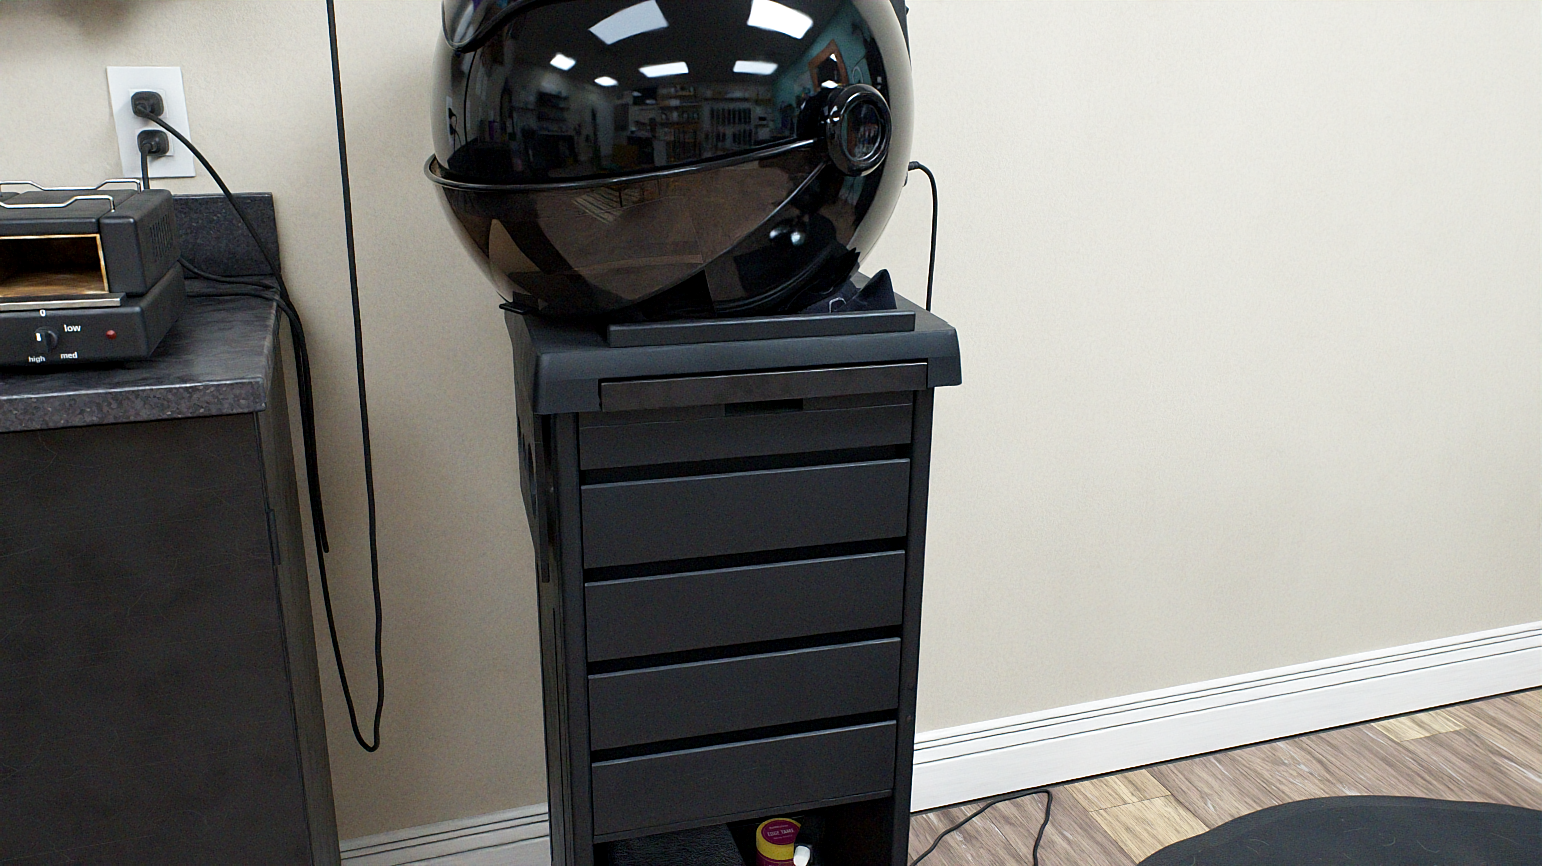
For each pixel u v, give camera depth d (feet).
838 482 3.954
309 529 4.889
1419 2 5.810
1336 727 7.150
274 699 3.576
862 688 4.229
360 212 4.583
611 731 4.020
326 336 4.681
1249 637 6.737
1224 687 6.765
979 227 5.432
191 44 4.241
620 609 3.890
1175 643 6.576
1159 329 5.912
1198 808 6.371
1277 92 5.712
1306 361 6.265
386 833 5.405
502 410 4.991
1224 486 6.347
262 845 3.706
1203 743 6.806
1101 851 6.030
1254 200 5.857
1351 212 6.064
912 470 4.007
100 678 3.398
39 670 3.339
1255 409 6.255
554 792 4.847
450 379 4.884
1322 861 5.936
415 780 5.380
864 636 4.250
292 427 4.745
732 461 3.911
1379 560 6.874
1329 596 6.836
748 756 4.193
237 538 3.399
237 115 4.353
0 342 3.152
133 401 3.153
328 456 4.824
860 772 4.339
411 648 5.184
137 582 3.350
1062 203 5.528
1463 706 7.364
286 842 3.728
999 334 5.634
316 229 4.553
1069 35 5.286
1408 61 5.894
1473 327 6.558
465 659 5.279
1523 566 7.270
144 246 3.301
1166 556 6.368
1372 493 6.698
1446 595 7.136
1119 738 6.591
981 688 6.244
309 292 4.613
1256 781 6.605
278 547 3.468
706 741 4.214
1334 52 5.744
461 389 4.911
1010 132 5.338
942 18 5.079
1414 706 7.271
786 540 3.970
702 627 3.989
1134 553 6.293
